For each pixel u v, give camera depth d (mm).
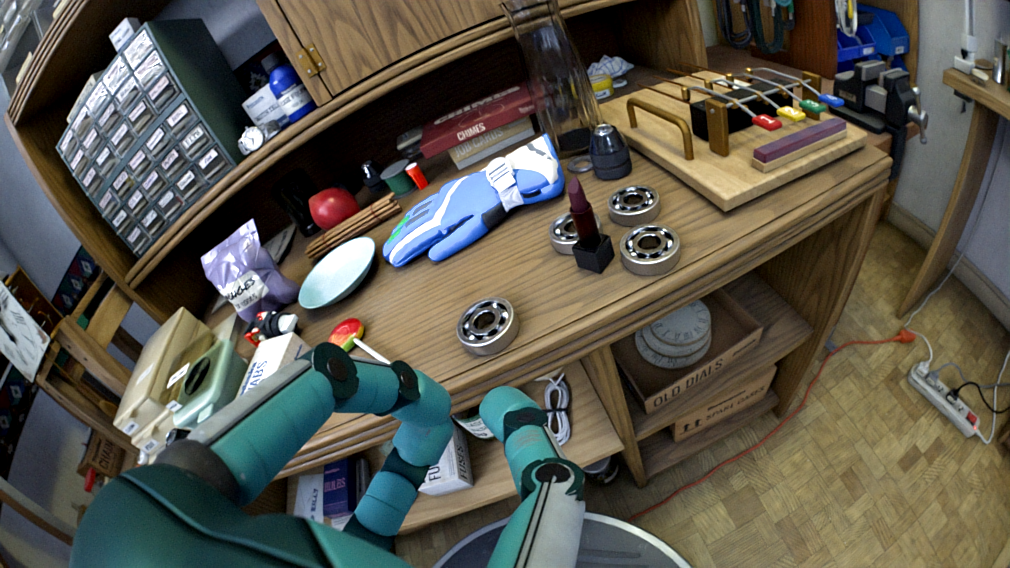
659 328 584
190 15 382
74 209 299
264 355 306
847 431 610
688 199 312
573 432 512
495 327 267
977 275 558
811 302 474
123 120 284
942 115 508
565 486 91
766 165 265
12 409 271
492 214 367
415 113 655
